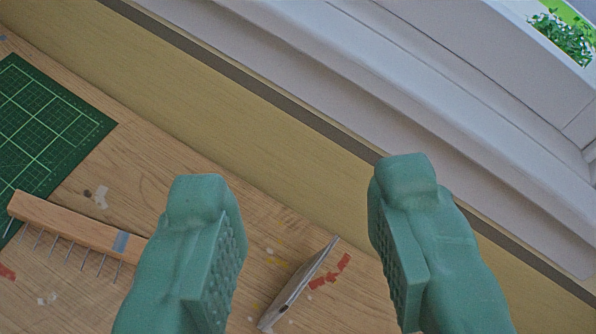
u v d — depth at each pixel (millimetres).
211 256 108
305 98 501
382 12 462
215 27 482
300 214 662
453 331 86
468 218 545
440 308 90
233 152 629
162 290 103
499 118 430
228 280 118
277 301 493
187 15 485
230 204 123
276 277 563
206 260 107
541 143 439
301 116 541
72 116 578
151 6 494
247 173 647
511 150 405
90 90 619
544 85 446
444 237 106
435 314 91
